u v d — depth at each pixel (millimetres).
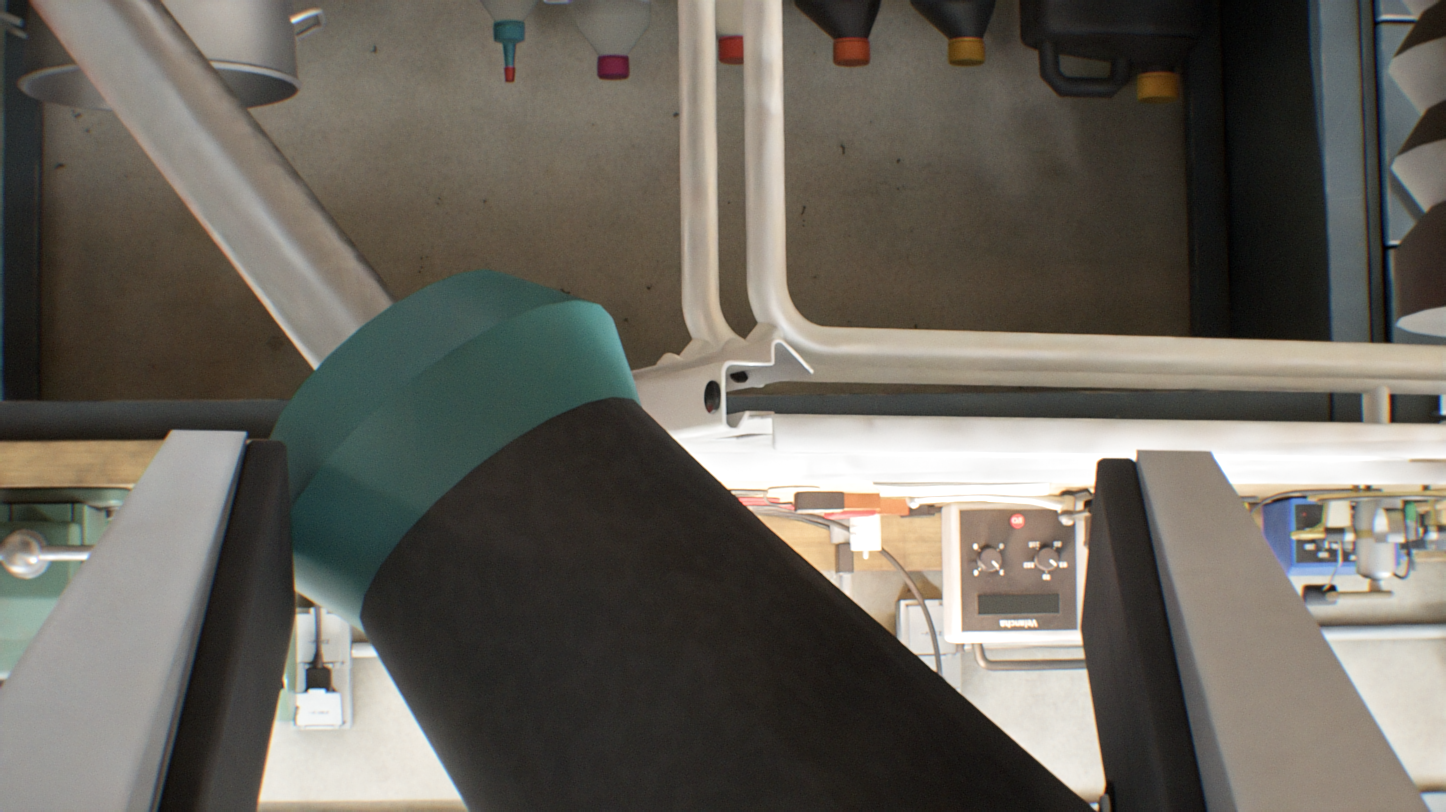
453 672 150
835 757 143
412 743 3427
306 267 162
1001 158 3527
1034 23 3312
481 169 3480
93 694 128
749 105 2011
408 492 152
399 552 152
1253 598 139
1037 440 1956
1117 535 147
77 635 133
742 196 3501
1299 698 130
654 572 149
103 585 137
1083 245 3527
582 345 157
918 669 152
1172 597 140
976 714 151
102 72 168
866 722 146
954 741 148
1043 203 3527
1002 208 3523
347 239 165
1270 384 2284
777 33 2015
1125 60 3342
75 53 170
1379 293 2887
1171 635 140
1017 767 149
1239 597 139
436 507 151
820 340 2010
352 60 3478
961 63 3348
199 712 133
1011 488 2878
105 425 2791
